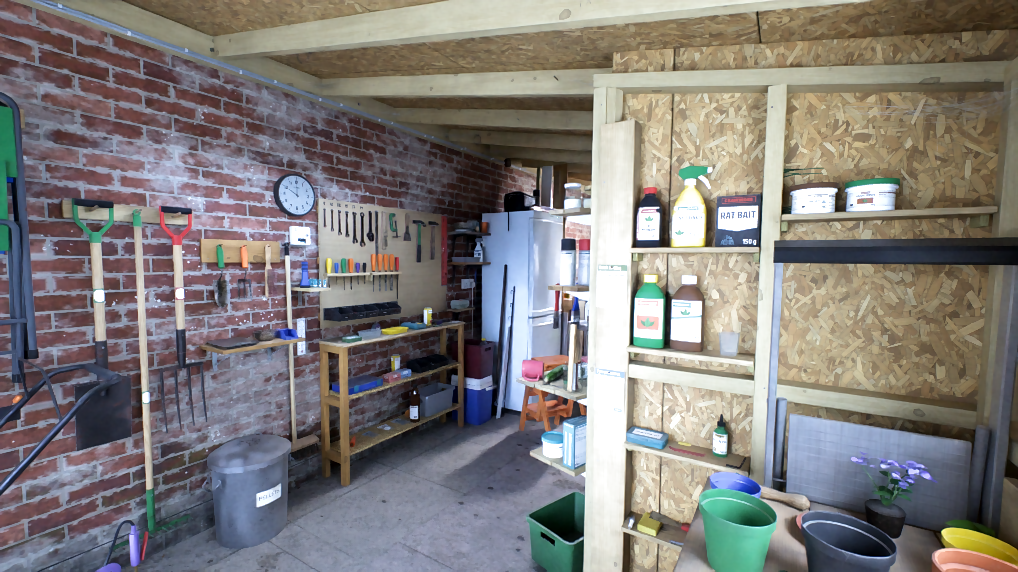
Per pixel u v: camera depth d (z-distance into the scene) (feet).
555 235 13.611
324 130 9.147
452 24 4.557
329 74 8.457
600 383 5.146
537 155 13.012
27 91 5.582
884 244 3.163
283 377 8.626
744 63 4.474
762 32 4.183
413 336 11.619
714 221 4.700
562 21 3.908
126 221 6.431
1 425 5.279
